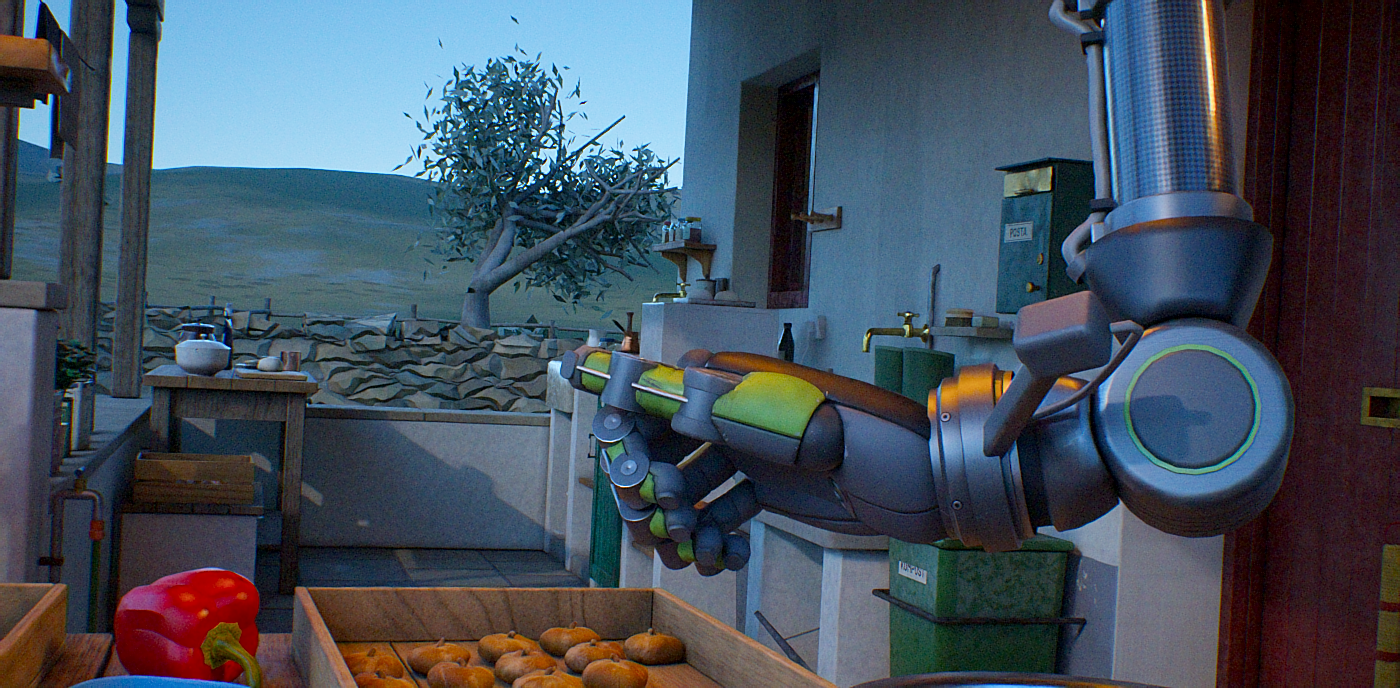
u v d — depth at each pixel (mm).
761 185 6840
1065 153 4026
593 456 6326
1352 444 3462
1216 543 3764
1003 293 4049
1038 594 3801
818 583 4830
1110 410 529
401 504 7285
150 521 4939
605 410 592
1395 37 3393
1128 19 578
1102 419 529
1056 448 533
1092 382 512
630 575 5871
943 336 4684
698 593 5414
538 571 6830
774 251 6807
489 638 1074
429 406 11915
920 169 4909
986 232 4442
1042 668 3817
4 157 3061
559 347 12168
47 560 3157
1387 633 2433
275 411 5905
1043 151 4140
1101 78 598
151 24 6870
